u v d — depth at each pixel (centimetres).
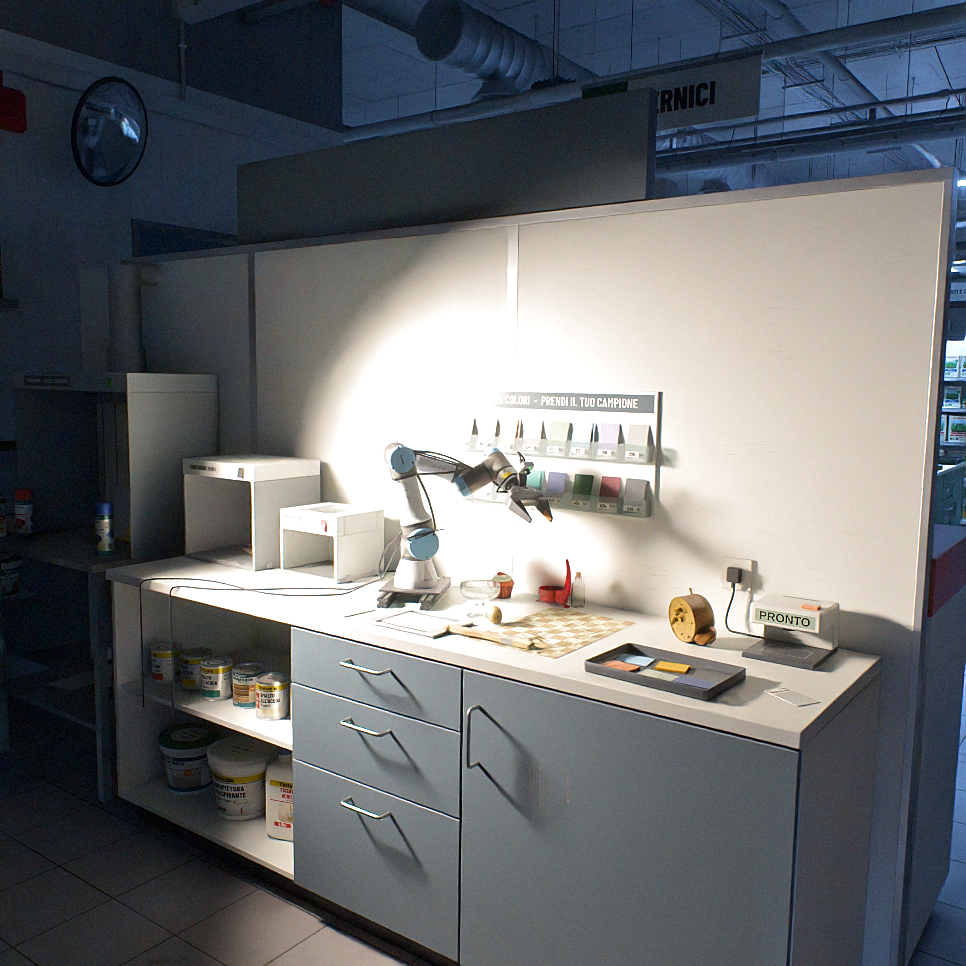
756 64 407.4
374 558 304.3
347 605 263.4
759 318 233.8
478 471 259.7
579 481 267.1
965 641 273.0
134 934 257.9
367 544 301.1
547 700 207.1
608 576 266.1
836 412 224.6
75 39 480.7
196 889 280.8
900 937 227.4
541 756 209.4
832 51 803.2
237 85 564.0
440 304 293.8
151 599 322.2
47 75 466.2
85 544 363.4
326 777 252.8
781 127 1045.8
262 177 340.2
